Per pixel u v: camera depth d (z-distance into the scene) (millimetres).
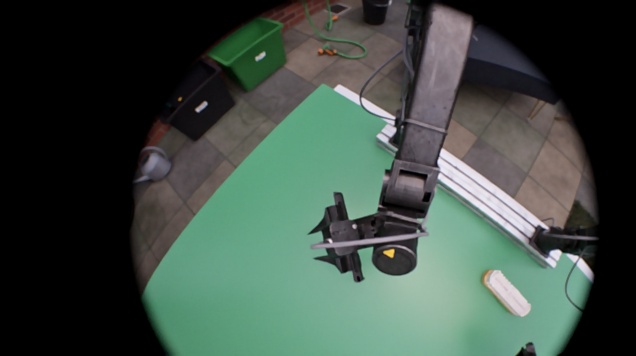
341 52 1663
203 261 554
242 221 580
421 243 563
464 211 582
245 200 594
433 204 587
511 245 559
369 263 552
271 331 514
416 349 503
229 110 1538
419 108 222
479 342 504
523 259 550
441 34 181
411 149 247
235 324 517
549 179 1390
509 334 506
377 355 501
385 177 280
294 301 531
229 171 1414
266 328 516
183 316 519
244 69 1385
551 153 1440
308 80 1590
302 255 558
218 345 504
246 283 541
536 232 520
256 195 597
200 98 1260
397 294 534
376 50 1665
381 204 307
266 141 637
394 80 1582
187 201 1367
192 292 535
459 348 502
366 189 598
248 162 621
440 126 228
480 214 564
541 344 496
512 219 535
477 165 1411
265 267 551
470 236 566
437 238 566
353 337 511
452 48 186
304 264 552
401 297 532
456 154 1429
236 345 505
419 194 269
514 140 1460
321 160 620
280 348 505
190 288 537
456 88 206
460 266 548
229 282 542
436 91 210
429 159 249
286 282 542
